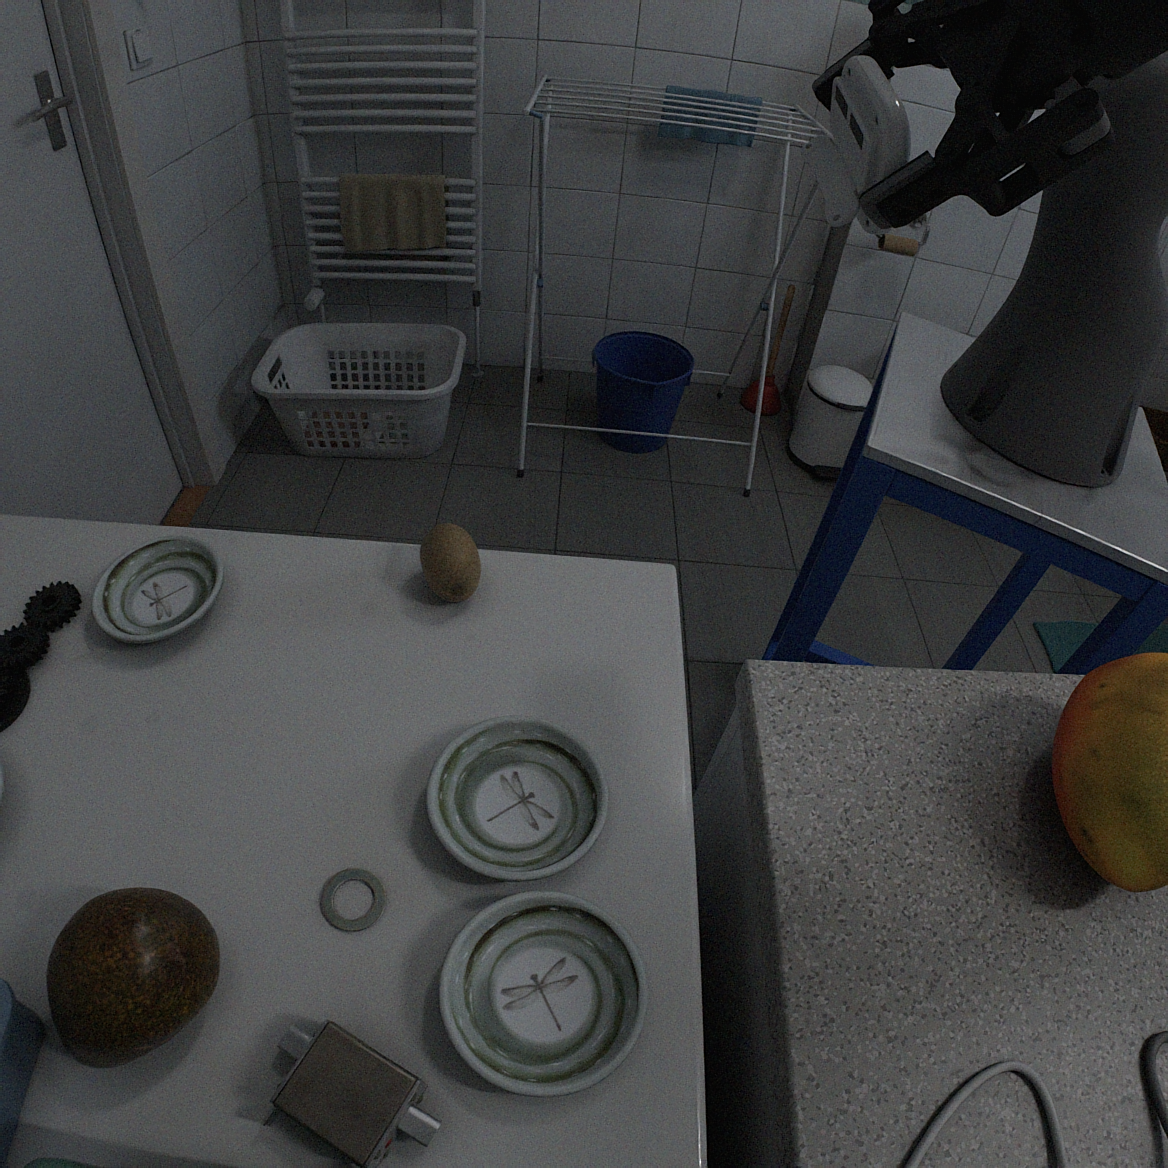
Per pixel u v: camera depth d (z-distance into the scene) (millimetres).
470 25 1529
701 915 492
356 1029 290
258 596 466
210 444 1740
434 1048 288
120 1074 258
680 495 1897
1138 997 296
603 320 2154
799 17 1472
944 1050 285
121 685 406
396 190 1770
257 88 1628
